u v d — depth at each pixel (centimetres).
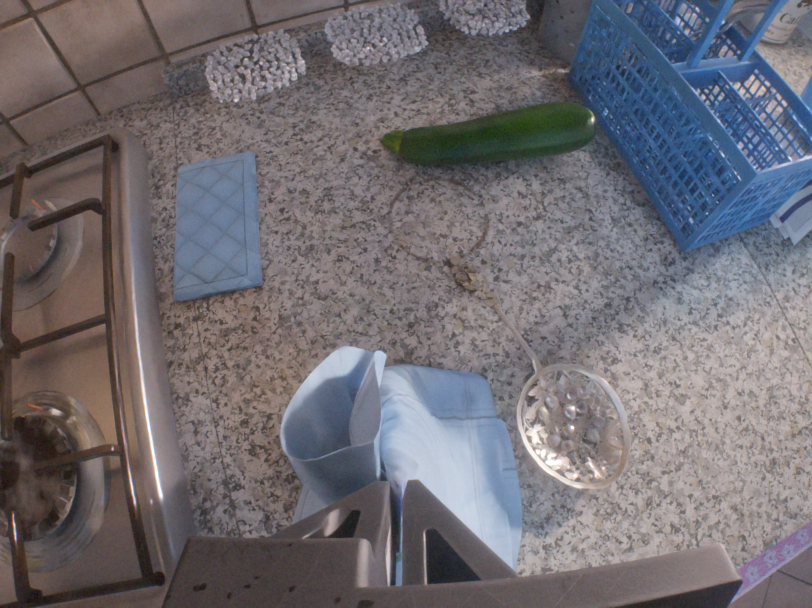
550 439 34.2
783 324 38.0
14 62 38.8
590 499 33.0
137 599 27.2
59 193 41.4
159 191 44.4
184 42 45.7
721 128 31.5
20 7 34.6
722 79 35.3
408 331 38.4
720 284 39.6
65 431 32.2
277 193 43.8
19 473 30.0
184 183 43.9
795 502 31.8
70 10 37.1
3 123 44.4
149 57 45.7
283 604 6.2
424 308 39.1
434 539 10.4
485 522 32.0
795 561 101.9
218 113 48.3
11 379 31.3
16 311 36.5
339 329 38.5
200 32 45.4
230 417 35.8
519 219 42.4
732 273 40.1
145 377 33.6
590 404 35.8
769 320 38.1
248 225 41.7
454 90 48.9
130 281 36.3
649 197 43.1
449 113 47.5
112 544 29.3
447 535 10.0
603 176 44.3
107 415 33.0
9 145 47.0
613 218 42.4
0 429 30.8
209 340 38.3
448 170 44.6
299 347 38.0
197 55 47.5
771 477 32.7
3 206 41.2
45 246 37.4
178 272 40.2
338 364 19.4
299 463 11.9
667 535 31.6
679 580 5.8
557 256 40.8
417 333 38.3
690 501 32.5
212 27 45.4
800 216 41.8
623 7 42.8
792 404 35.0
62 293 37.1
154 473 30.5
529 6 52.8
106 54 43.1
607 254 40.9
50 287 37.1
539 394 35.5
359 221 42.5
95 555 28.9
